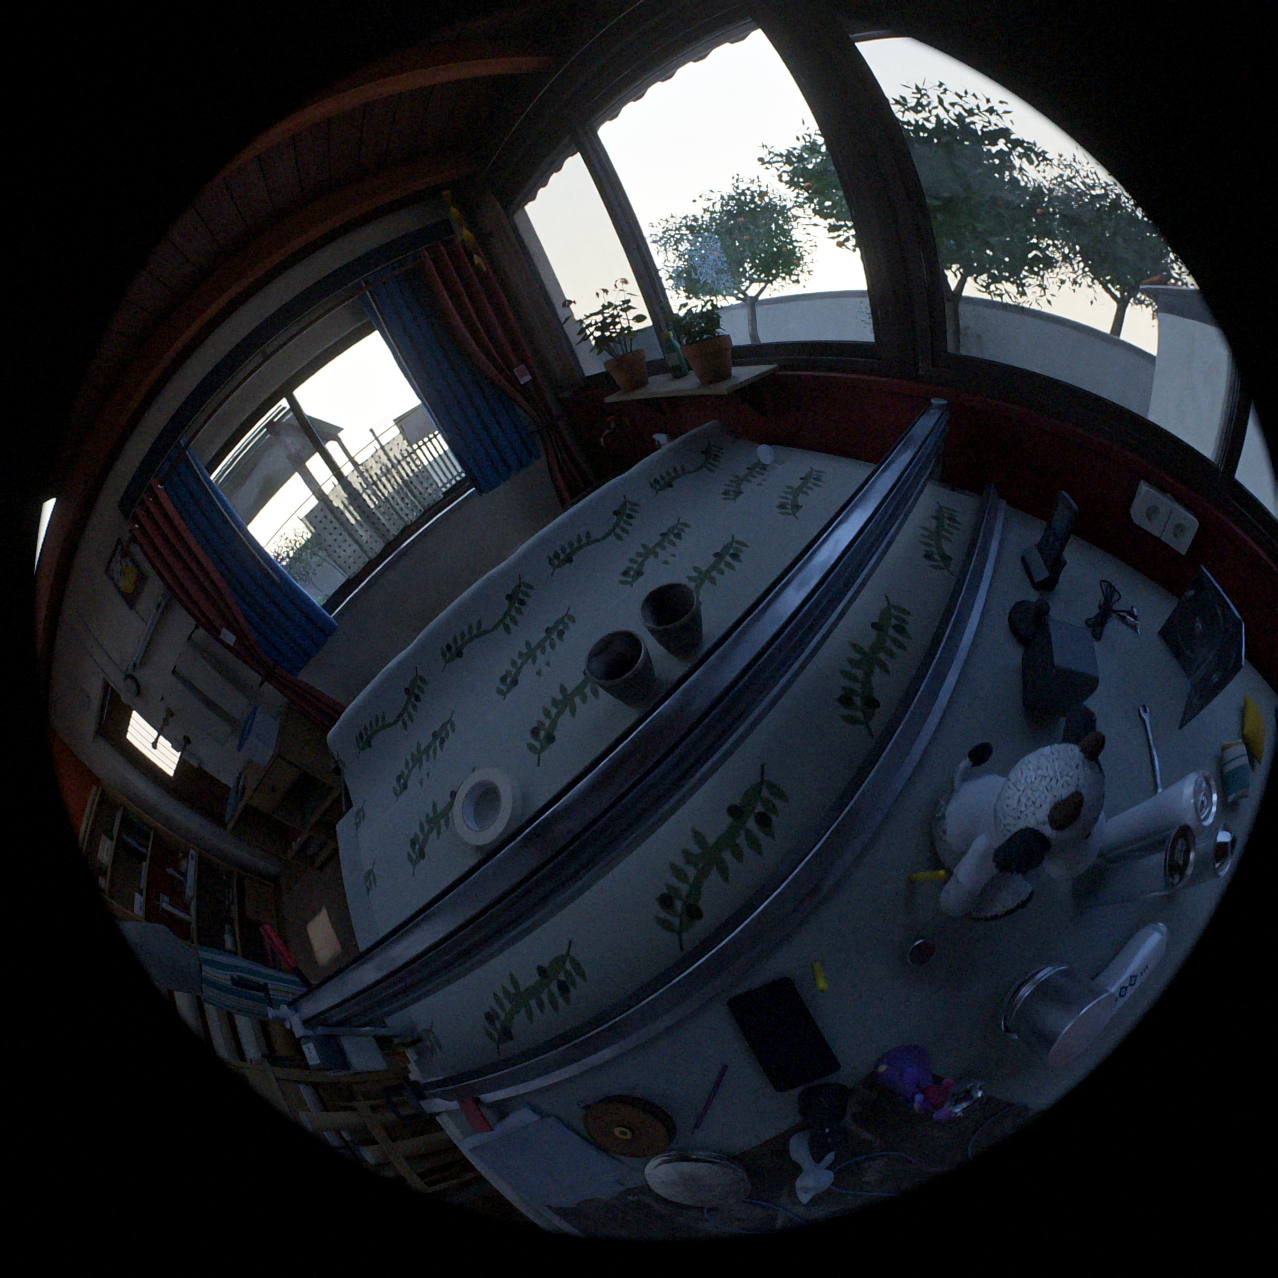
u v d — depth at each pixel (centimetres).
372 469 123.2
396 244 66.4
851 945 21.4
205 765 80.4
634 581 68.8
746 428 104.5
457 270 91.5
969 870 17.1
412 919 18.9
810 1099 8.3
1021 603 35.1
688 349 73.7
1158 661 16.6
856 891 25.2
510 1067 13.8
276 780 97.7
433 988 20.3
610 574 72.8
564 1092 13.3
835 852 26.8
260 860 111.4
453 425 135.2
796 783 35.4
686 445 91.6
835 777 34.0
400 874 38.4
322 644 126.2
